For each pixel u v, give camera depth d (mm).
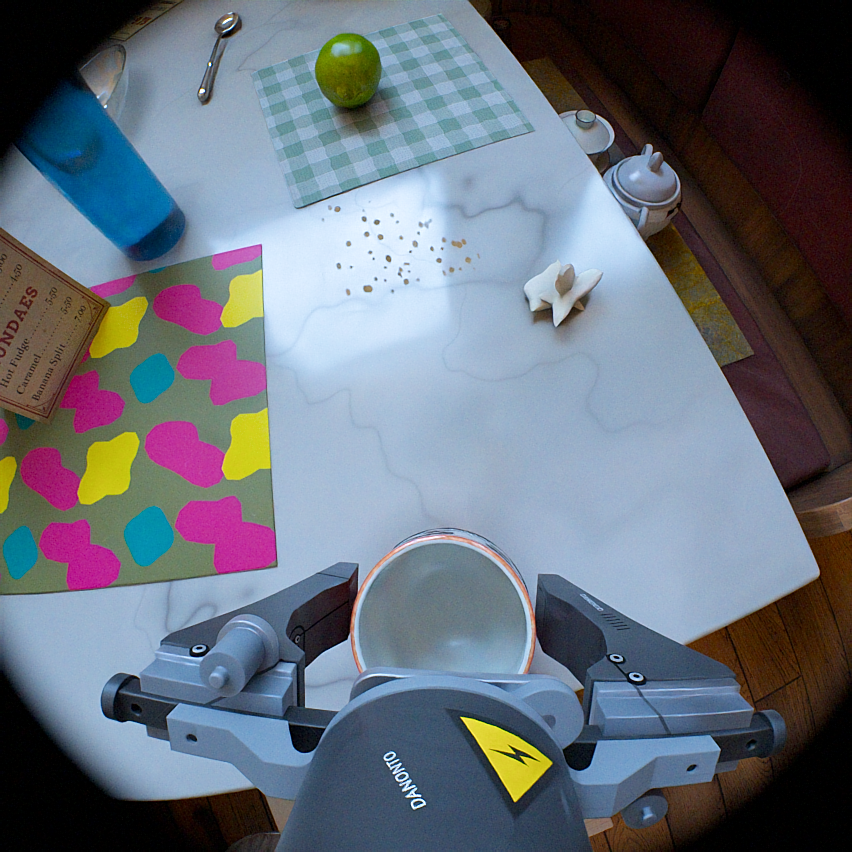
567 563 247
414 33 401
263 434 281
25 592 258
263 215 338
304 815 59
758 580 235
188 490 273
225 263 325
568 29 849
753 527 245
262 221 336
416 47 393
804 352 596
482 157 342
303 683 116
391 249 319
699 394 271
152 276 327
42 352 279
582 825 62
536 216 320
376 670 93
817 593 877
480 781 59
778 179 487
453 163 342
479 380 284
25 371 270
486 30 397
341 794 59
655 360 280
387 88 375
